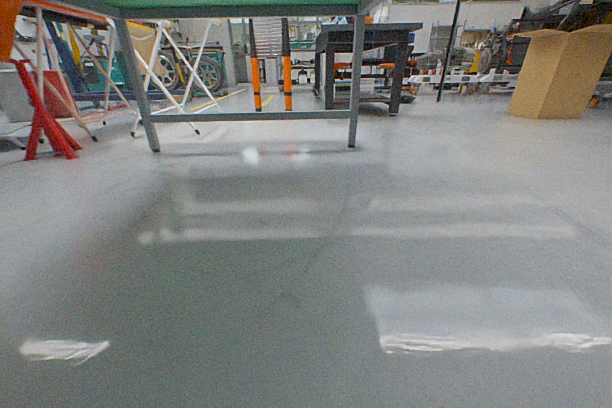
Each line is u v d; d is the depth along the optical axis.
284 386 0.429
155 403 0.410
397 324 0.528
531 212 0.915
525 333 0.506
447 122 2.367
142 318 0.552
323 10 1.349
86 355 0.482
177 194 1.099
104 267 0.697
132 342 0.503
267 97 4.686
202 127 2.361
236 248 0.761
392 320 0.537
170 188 1.156
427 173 1.261
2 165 1.487
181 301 0.590
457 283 0.624
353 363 0.460
